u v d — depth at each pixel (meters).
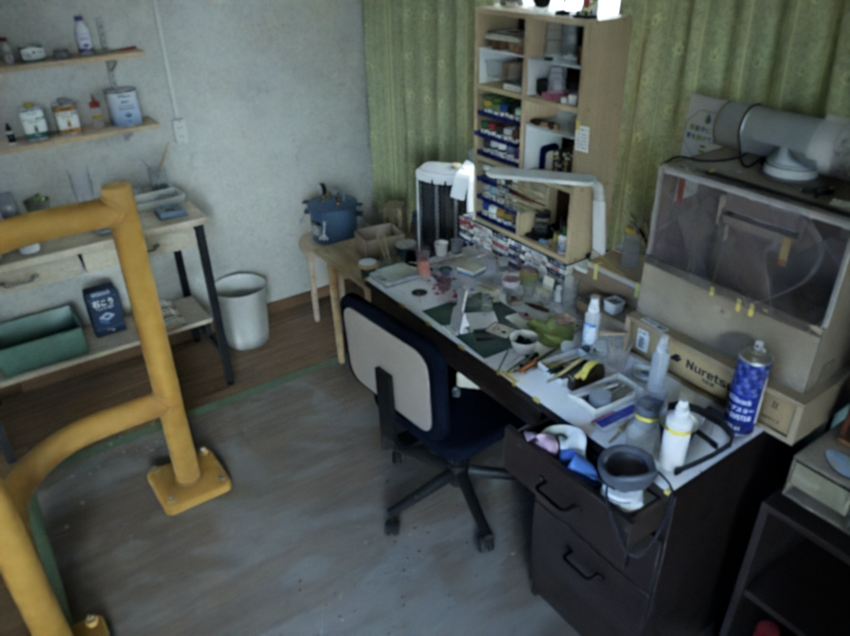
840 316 1.345
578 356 1.727
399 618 1.883
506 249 2.183
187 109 2.769
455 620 1.874
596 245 1.964
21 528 1.493
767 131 1.426
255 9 2.762
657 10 1.801
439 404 1.693
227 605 1.926
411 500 2.135
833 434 1.443
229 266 3.164
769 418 1.457
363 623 1.871
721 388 1.538
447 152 2.824
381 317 1.766
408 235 2.838
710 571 1.658
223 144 2.915
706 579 1.665
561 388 1.615
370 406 2.723
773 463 1.603
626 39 1.751
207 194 2.964
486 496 2.283
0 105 2.389
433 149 2.909
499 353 1.751
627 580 1.533
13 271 2.196
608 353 1.676
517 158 2.044
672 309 1.618
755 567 1.532
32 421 2.671
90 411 2.722
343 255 2.677
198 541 2.132
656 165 2.022
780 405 1.424
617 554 1.345
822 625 1.465
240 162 2.991
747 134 1.463
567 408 1.548
